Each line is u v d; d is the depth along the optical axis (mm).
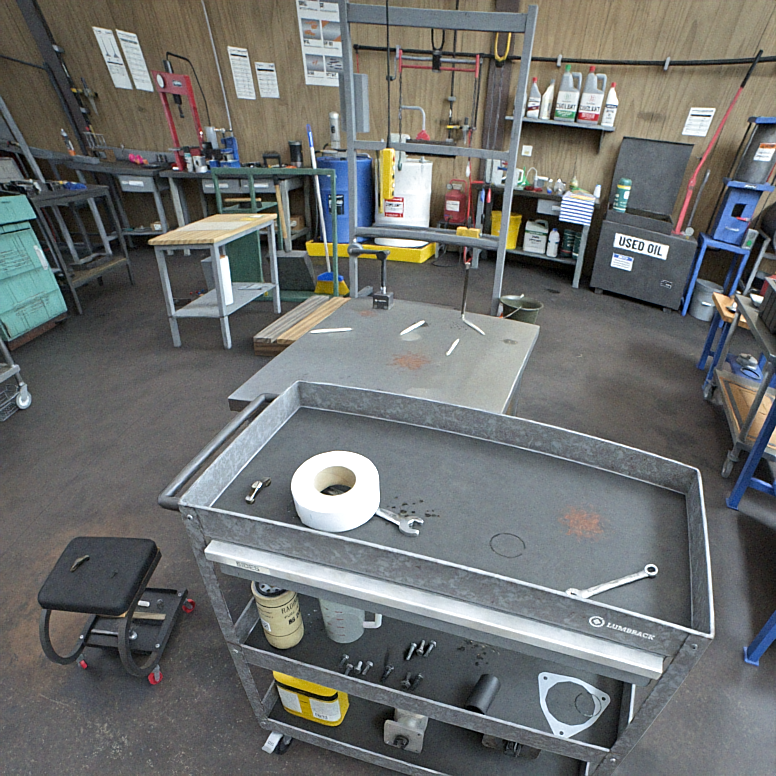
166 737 1681
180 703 1758
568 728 1228
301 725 1590
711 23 3318
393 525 992
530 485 1084
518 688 1286
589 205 3867
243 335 3519
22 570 2092
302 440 1148
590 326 3907
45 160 5249
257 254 3640
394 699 1216
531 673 1312
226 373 3134
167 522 2278
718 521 2473
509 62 3650
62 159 4829
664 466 1079
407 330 1589
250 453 1095
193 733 1697
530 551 969
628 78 3556
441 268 4669
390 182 2336
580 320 3974
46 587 1503
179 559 2145
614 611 809
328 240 4804
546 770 1540
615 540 1002
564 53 3557
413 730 1478
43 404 3013
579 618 850
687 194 3717
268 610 1186
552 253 4573
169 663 1849
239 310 3866
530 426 1115
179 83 4136
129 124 4740
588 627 859
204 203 5092
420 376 1405
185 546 2190
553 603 843
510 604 874
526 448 1161
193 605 1983
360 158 4349
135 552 1598
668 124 3669
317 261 4781
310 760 1670
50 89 4764
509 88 3775
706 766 1703
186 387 3034
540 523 1016
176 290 4338
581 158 4008
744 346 4186
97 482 2460
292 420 1197
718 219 3809
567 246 4538
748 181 3505
